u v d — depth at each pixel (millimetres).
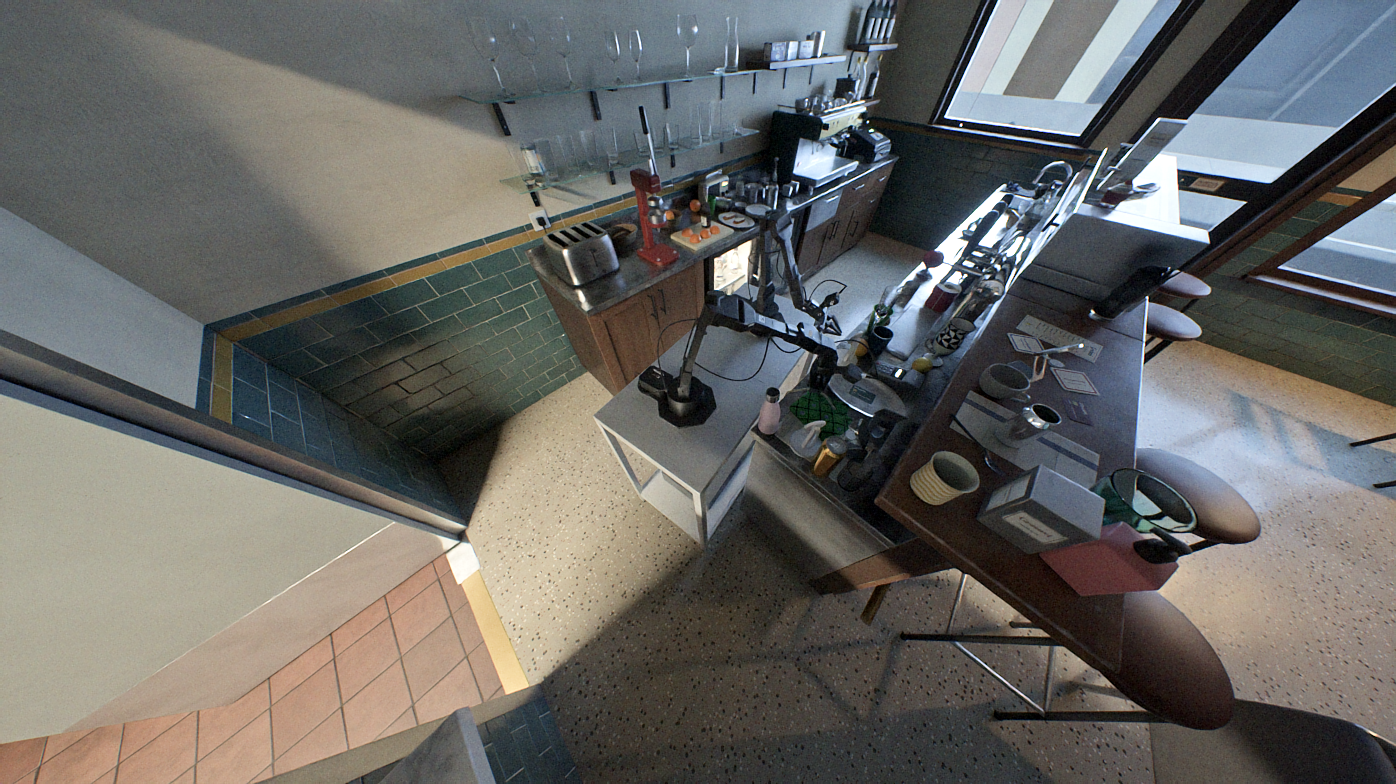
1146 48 2102
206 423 788
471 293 1506
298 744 1137
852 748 1134
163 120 794
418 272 1321
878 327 1162
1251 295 2295
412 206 1200
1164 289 1796
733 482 1635
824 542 1065
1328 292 2099
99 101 733
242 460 866
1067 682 1248
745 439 1690
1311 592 1448
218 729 1161
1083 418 800
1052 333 1019
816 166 2455
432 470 1728
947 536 617
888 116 3176
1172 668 724
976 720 1180
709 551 1554
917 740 1147
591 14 1267
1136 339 1007
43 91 689
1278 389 2252
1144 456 1081
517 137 1311
